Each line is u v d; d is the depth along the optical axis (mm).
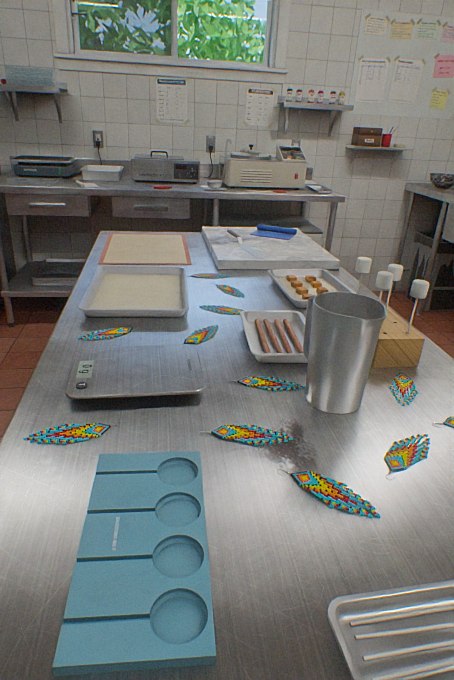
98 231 3570
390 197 3753
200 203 3578
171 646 387
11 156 3248
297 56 3230
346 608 428
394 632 411
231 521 525
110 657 377
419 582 466
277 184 3036
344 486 584
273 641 406
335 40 3217
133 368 792
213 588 449
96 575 442
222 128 3369
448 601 446
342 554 492
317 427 695
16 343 2863
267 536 509
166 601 431
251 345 879
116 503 525
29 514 520
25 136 3226
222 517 530
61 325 979
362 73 3325
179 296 1155
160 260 1443
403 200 3780
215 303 1138
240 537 506
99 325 988
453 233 3173
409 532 523
